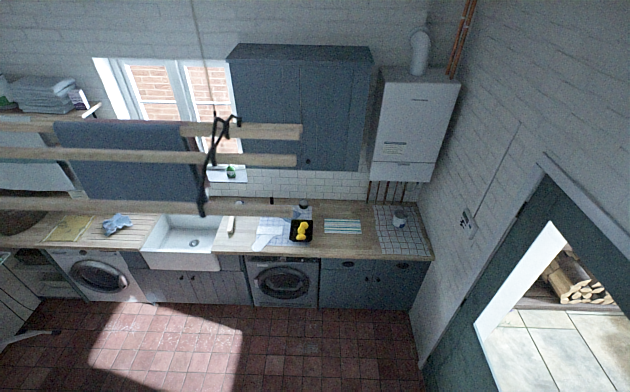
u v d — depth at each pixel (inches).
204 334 105.02
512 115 54.98
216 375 95.24
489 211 61.39
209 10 70.31
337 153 79.71
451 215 78.67
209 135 35.97
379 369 97.38
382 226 96.89
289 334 105.52
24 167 46.09
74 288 106.61
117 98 88.07
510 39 56.21
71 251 93.96
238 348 101.61
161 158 31.60
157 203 28.62
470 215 67.82
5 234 90.89
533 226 48.80
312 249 89.25
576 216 40.78
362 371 96.85
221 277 98.51
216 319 109.23
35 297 110.92
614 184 35.70
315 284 102.29
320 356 100.18
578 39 41.28
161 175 39.54
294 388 92.85
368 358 99.95
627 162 34.24
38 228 93.75
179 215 104.40
